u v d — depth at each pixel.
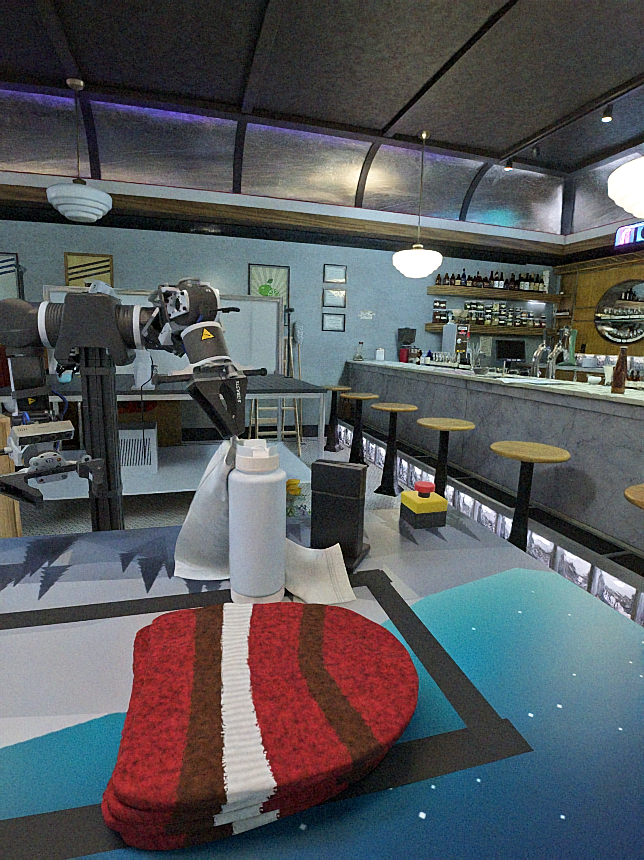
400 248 5.390
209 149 4.194
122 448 3.004
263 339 4.008
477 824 0.322
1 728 0.389
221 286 4.936
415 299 5.617
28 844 0.296
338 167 4.568
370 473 4.064
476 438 3.132
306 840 0.309
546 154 4.455
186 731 0.342
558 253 5.604
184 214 4.370
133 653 0.464
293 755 0.325
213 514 0.622
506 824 0.322
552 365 3.097
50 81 3.317
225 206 4.407
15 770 0.350
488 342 6.034
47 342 0.950
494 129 3.988
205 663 0.420
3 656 0.481
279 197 4.613
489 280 5.657
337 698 0.380
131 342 0.986
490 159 4.505
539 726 0.411
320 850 0.303
